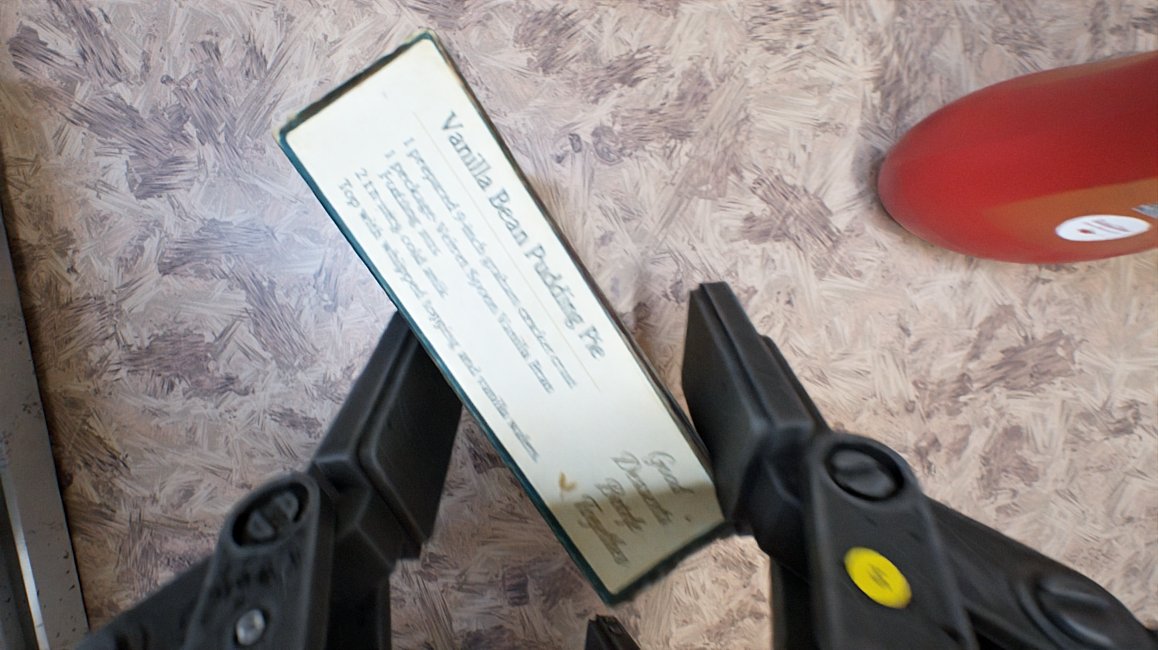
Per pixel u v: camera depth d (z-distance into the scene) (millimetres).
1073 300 164
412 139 70
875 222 159
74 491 173
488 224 72
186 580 54
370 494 63
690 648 184
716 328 75
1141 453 172
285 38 150
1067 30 150
